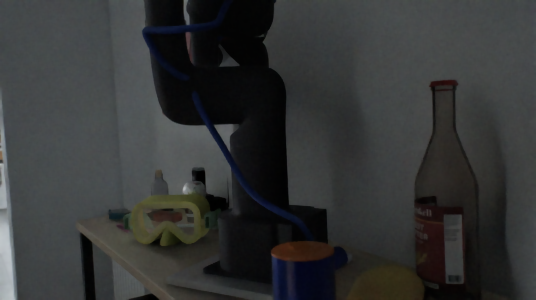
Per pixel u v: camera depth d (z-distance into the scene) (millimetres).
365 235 813
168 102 637
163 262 776
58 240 1918
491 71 602
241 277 647
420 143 701
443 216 546
